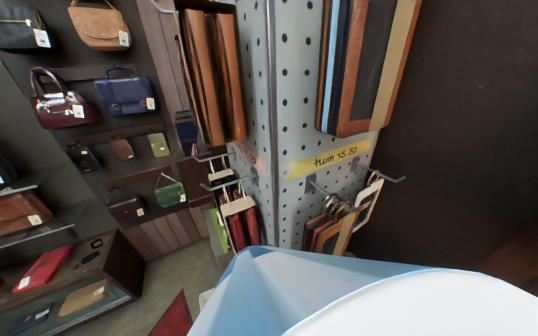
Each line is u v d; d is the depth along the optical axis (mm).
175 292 1119
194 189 474
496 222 211
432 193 279
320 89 106
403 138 300
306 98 149
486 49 179
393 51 98
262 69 130
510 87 171
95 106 769
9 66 567
